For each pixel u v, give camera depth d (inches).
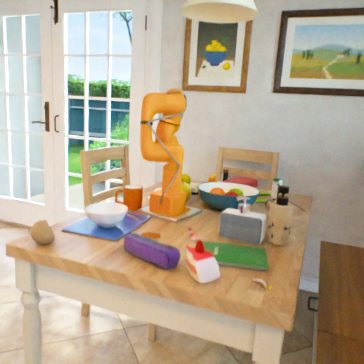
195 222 54.88
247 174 94.08
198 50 96.85
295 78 89.17
